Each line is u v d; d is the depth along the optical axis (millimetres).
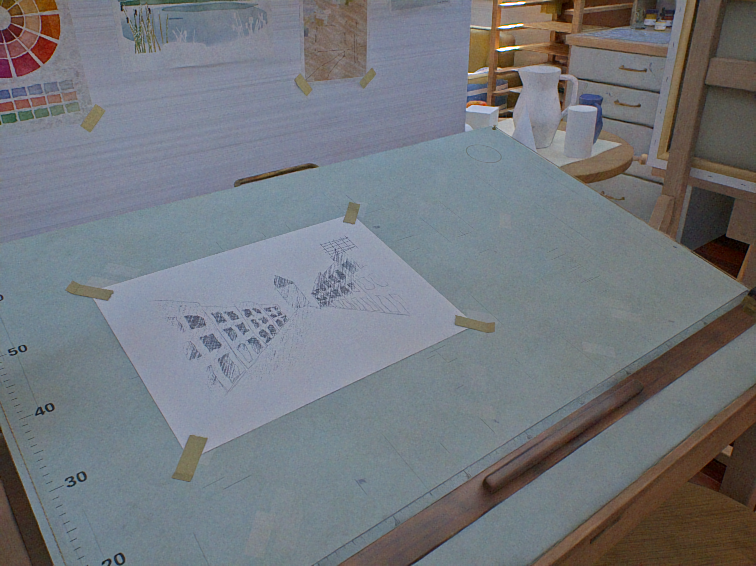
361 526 646
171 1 1018
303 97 1228
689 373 891
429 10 1338
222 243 961
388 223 1065
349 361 813
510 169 1272
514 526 671
